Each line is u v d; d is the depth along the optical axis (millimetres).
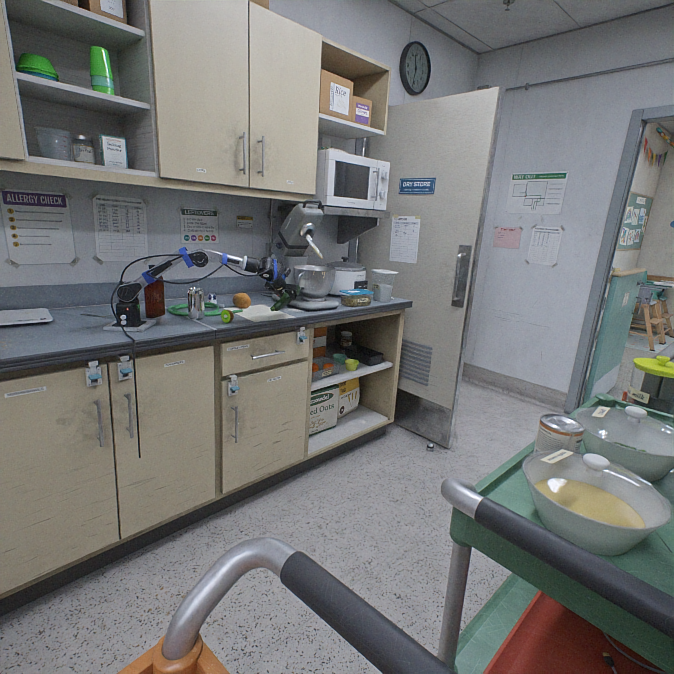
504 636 906
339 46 2155
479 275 3719
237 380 1831
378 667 384
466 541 710
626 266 6009
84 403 1430
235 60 1791
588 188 3057
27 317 1603
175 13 1603
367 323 2804
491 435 2922
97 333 1526
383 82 2460
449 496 617
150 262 2067
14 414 1304
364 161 2346
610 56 2879
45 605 1528
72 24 1531
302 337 1989
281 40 1913
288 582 455
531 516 737
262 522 1968
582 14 2791
